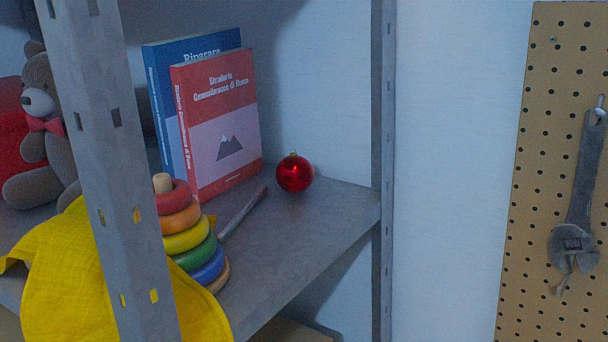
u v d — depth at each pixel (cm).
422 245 78.4
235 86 77.3
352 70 74.6
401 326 86.9
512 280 69.0
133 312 40.0
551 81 57.3
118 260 38.4
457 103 67.0
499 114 64.2
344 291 92.1
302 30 77.3
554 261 61.7
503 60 61.6
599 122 55.9
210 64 72.3
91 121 33.6
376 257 82.6
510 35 60.1
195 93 71.0
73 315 52.5
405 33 67.8
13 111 80.4
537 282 66.9
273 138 89.0
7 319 93.7
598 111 54.0
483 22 61.4
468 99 65.9
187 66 68.9
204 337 49.2
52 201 79.7
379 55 69.4
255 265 60.4
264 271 59.1
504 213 68.6
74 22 31.2
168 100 70.0
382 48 65.0
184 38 70.9
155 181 52.6
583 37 53.9
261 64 84.5
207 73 72.1
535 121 59.8
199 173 74.6
